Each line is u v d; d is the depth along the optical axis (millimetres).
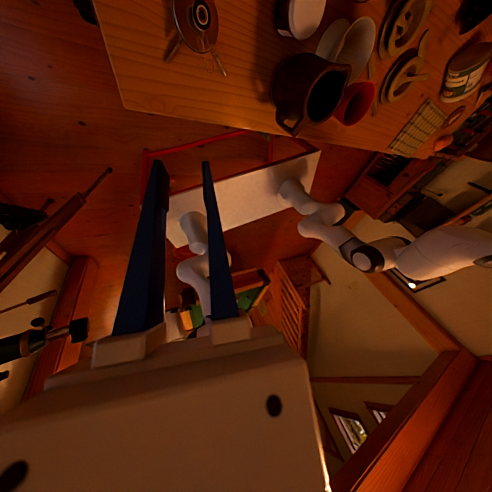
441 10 454
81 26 723
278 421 56
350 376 3450
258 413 56
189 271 653
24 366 1009
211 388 56
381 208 2106
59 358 1112
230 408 55
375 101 583
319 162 1895
